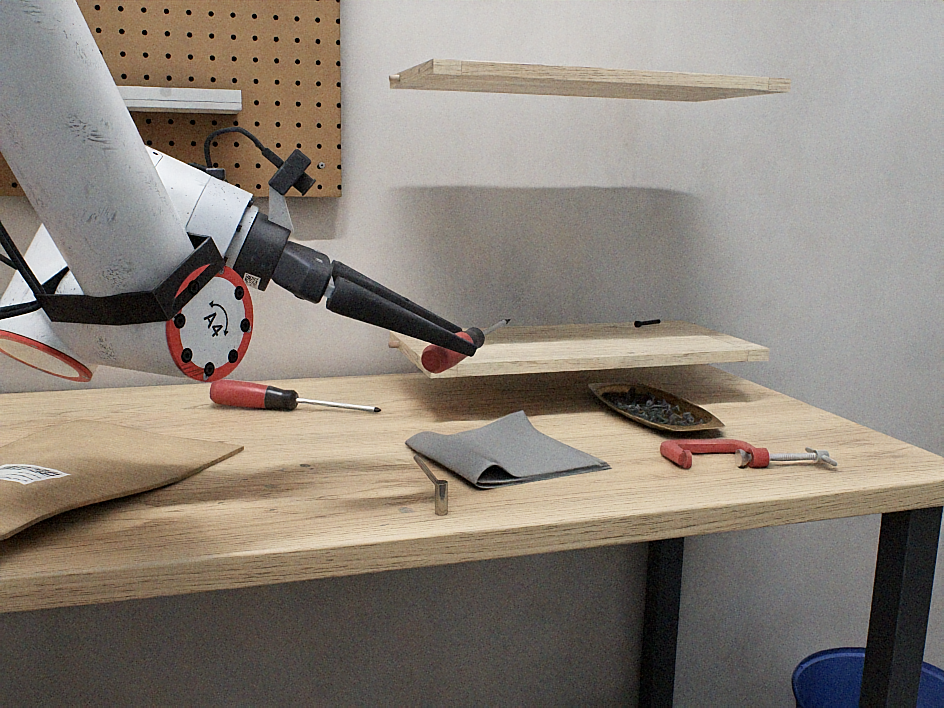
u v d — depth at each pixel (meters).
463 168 1.244
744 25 1.326
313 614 1.305
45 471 0.767
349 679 1.342
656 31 1.288
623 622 1.466
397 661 1.359
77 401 1.090
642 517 0.775
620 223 1.329
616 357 1.065
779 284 1.430
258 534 0.713
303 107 1.143
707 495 0.816
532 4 1.228
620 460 0.909
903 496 0.857
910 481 0.861
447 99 1.219
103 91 0.522
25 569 0.643
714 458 0.921
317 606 1.304
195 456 0.881
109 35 1.062
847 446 0.968
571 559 1.414
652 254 1.354
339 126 1.161
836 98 1.396
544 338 1.163
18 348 0.650
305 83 1.138
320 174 1.165
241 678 1.291
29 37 0.480
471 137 1.239
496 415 1.064
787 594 1.555
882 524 0.930
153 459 0.862
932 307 1.529
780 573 1.542
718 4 1.308
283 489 0.812
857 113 1.412
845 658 1.526
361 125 1.192
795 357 1.465
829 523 1.552
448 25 1.200
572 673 1.456
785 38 1.350
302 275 0.697
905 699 0.938
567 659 1.448
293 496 0.795
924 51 1.427
